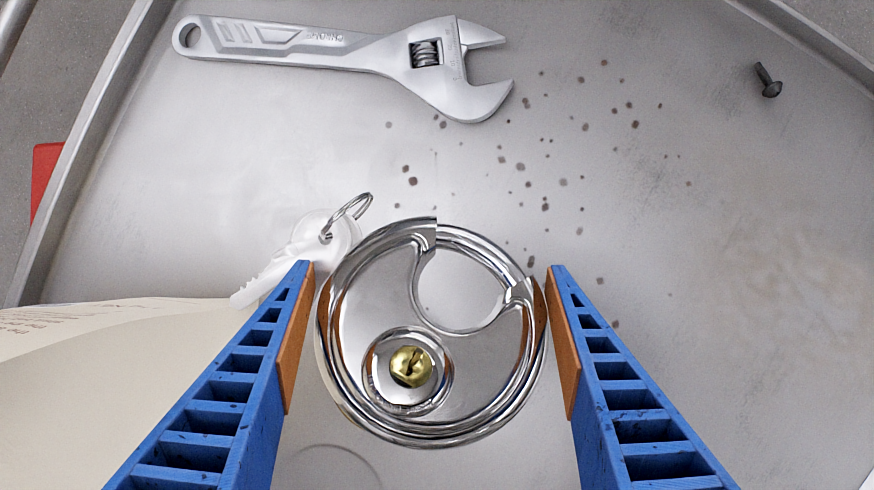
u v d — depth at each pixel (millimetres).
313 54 360
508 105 355
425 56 348
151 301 323
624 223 347
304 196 373
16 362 177
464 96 345
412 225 194
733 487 115
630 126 346
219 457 127
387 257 188
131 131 390
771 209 335
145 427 248
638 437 138
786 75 332
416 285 195
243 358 155
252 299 206
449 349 185
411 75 349
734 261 338
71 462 198
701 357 342
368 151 367
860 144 325
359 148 368
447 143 361
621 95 346
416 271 190
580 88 350
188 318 293
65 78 1359
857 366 327
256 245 378
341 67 359
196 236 384
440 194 362
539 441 355
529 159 354
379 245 193
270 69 375
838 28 1108
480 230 359
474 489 361
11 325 211
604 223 349
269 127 376
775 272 335
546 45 352
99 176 394
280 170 375
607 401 147
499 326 186
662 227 344
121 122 391
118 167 392
